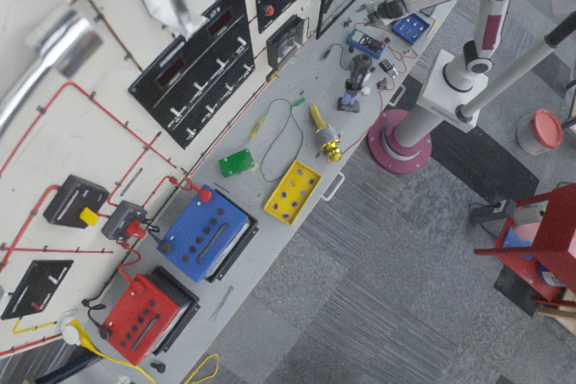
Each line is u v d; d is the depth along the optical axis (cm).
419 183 204.7
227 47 77.2
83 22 29.8
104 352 99.1
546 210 141.7
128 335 82.4
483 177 206.9
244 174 115.0
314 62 125.7
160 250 86.2
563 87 228.1
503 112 219.1
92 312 101.6
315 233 196.4
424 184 204.6
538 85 227.1
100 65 46.4
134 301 85.0
